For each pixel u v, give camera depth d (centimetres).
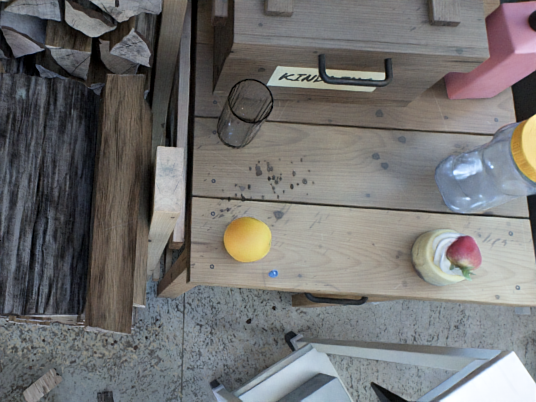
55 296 58.5
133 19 57.9
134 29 57.6
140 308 144.7
